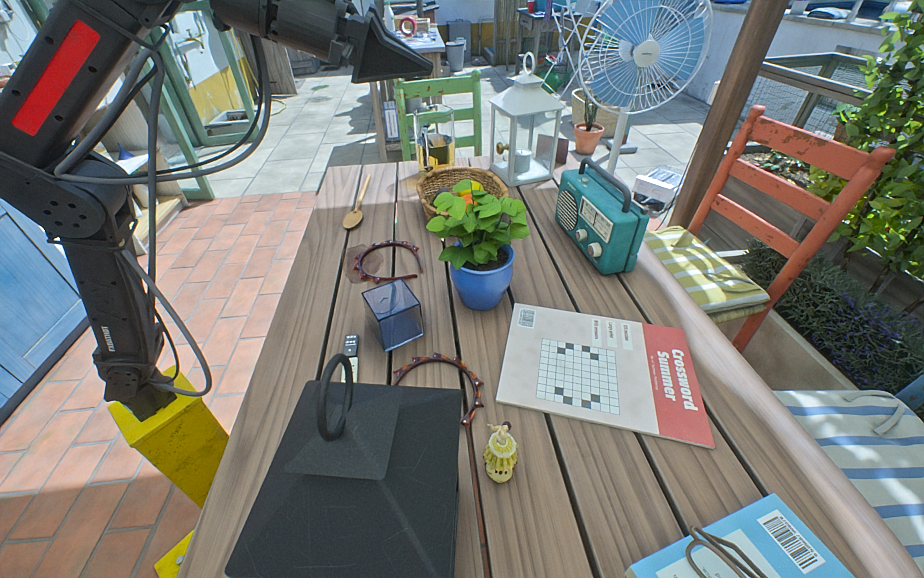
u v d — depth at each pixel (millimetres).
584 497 473
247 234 2343
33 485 1240
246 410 584
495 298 700
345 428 259
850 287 1100
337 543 257
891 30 2384
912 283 1084
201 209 2612
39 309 1533
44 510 1181
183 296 1921
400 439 290
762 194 1582
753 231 1135
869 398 801
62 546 1105
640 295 744
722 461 500
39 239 1547
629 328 672
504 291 704
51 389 1523
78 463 1288
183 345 1668
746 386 582
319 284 807
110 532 1129
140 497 1195
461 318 716
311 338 692
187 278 2035
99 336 506
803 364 1172
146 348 522
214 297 1905
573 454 514
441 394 346
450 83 1595
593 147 3006
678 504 464
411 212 1020
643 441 526
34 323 1510
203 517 474
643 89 4417
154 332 516
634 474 491
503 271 667
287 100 4645
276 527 263
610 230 723
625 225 713
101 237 434
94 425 1393
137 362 540
